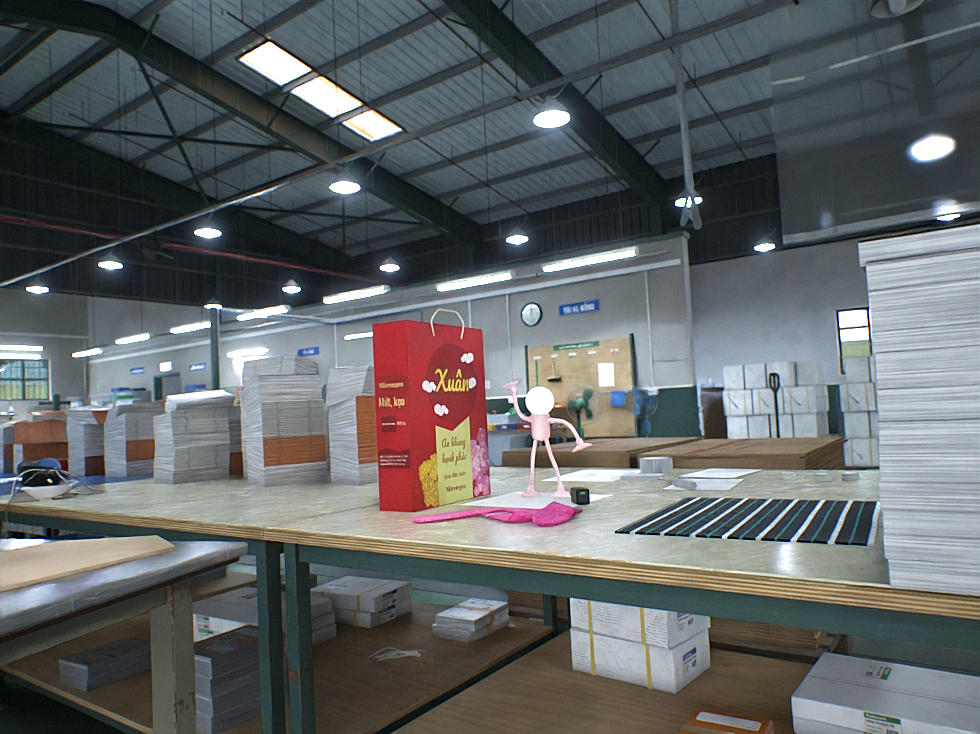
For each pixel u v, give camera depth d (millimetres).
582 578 1128
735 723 1558
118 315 18365
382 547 1340
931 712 1541
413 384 1689
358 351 11929
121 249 18657
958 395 794
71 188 17734
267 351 13402
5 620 756
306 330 12735
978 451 785
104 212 18363
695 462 2543
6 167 16572
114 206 18588
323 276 24341
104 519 1986
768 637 2387
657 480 2057
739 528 1229
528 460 2967
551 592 1162
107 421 3424
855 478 1816
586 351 9234
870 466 7642
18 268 16623
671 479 2064
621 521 1387
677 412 8602
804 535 1140
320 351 12503
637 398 8337
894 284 831
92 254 18036
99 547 1131
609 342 9039
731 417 8510
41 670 2388
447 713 1883
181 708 1070
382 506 1712
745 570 949
